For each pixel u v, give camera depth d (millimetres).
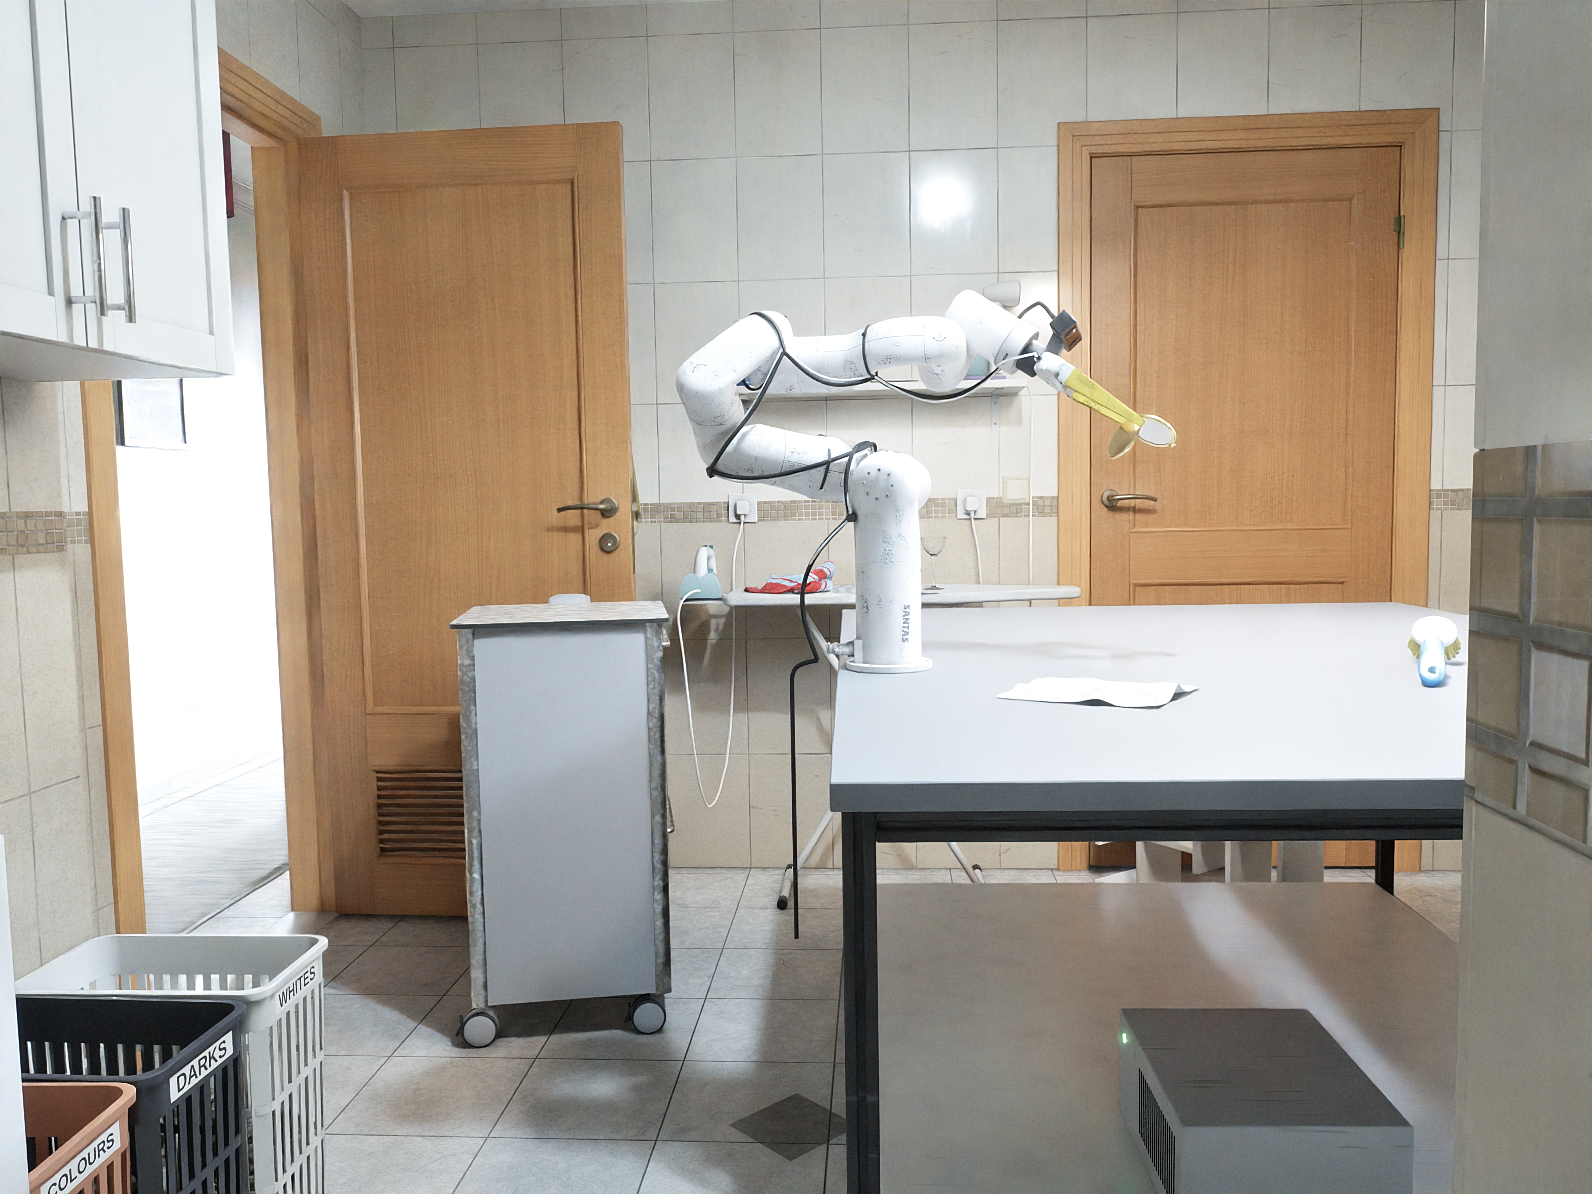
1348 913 2502
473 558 3143
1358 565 3443
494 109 3499
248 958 1825
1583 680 179
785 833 3617
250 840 4019
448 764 3189
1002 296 3309
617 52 3462
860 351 1765
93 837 2275
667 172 3480
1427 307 3355
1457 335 3368
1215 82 3357
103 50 1470
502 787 2418
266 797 4621
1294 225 3386
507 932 2442
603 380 3061
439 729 3184
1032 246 3427
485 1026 2448
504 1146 2075
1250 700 1422
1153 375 3446
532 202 3050
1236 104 3358
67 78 1391
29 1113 1359
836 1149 2047
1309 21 3327
